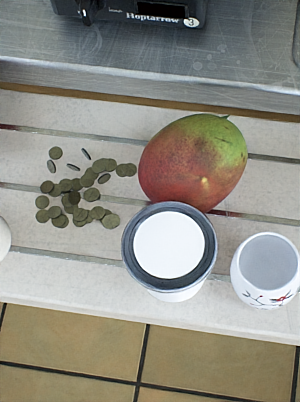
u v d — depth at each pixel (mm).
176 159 870
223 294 924
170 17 940
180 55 973
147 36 986
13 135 1019
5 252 943
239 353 1738
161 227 865
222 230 953
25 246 963
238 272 852
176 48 977
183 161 866
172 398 1712
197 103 1007
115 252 952
